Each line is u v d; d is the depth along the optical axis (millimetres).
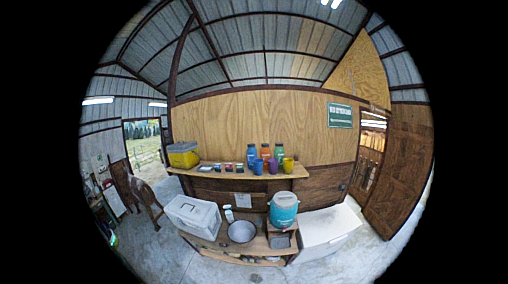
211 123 964
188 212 719
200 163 973
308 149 952
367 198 1141
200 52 1823
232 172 781
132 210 971
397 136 517
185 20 626
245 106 907
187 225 636
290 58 2281
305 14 717
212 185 1135
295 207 661
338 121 853
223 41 1626
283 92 851
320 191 1054
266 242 735
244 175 730
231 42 1704
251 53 2113
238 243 610
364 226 810
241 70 2884
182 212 698
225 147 1009
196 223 617
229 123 952
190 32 1010
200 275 468
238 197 1103
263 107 898
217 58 2057
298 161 924
